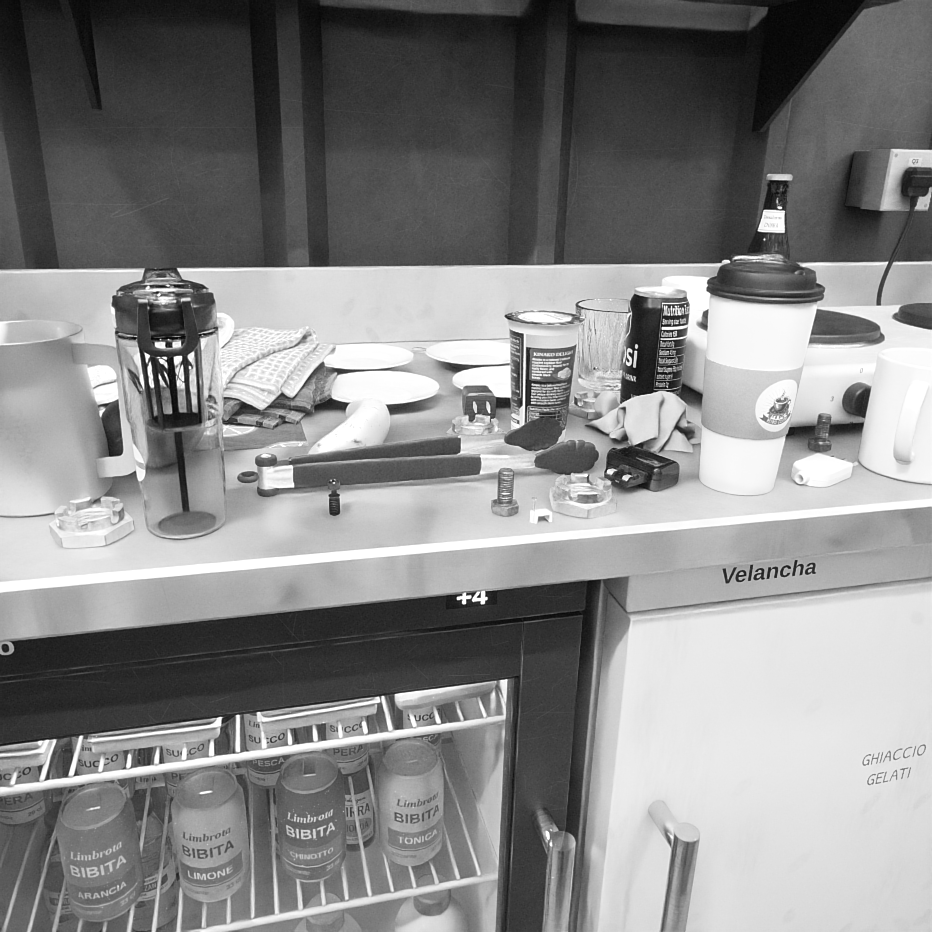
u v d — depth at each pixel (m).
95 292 1.017
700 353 0.855
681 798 0.746
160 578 0.510
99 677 0.582
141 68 1.002
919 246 1.340
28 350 0.545
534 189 1.134
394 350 1.026
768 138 1.185
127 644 0.579
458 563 0.558
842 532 0.631
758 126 1.158
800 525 0.619
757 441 0.625
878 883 0.863
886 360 0.674
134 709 0.598
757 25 1.157
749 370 0.604
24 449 0.560
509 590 0.641
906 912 0.893
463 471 0.649
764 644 0.707
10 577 0.497
